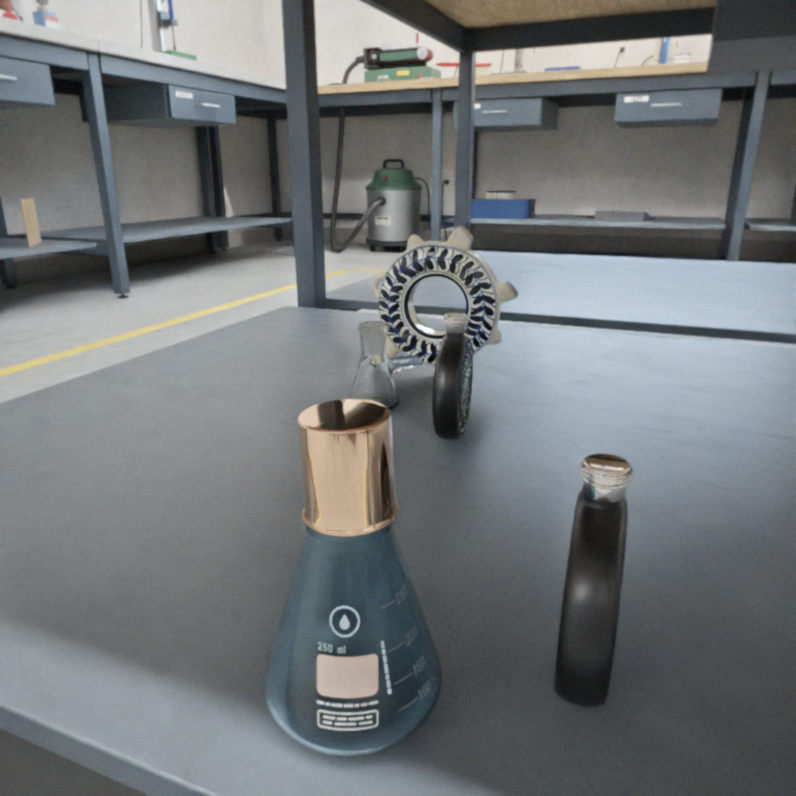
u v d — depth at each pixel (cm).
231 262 352.9
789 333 101.9
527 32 186.5
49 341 188.6
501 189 397.5
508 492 51.8
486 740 29.2
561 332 103.1
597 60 356.2
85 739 29.5
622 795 26.6
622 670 33.3
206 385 78.4
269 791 26.9
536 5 165.7
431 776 27.5
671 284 145.9
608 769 27.8
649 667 33.5
